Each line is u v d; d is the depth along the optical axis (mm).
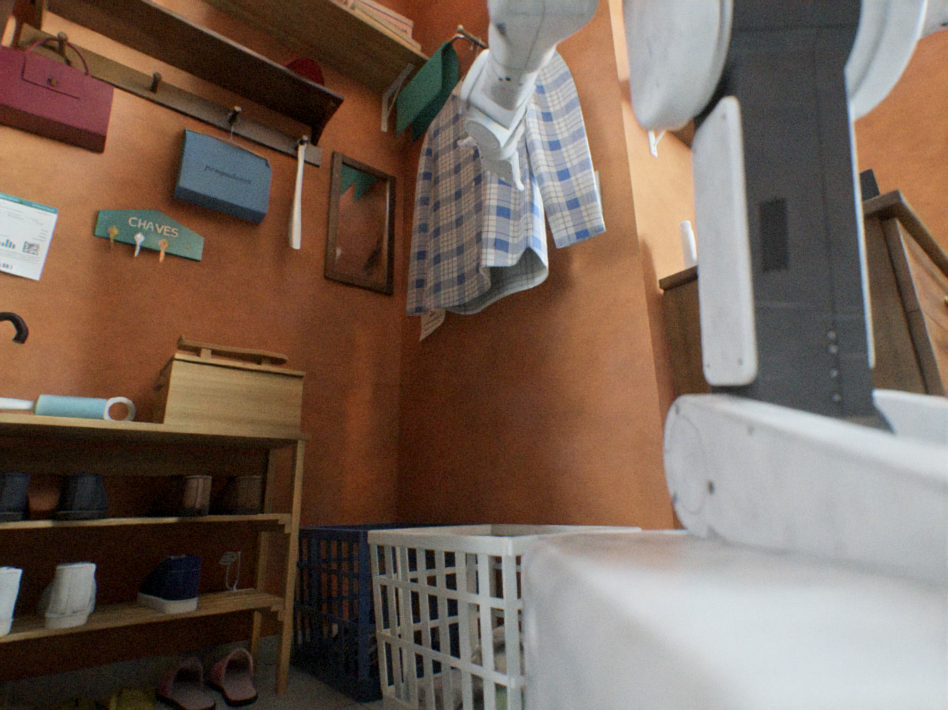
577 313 1272
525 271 1263
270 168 1677
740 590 188
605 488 1126
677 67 466
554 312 1335
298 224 1721
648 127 545
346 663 1250
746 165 459
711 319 519
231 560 1328
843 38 461
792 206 455
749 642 120
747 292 456
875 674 97
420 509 1662
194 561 1127
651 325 1113
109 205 1435
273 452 1508
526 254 1272
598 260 1247
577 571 257
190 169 1513
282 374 1356
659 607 161
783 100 462
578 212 1131
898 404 428
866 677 95
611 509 1106
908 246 857
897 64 463
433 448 1661
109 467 1273
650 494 1040
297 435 1333
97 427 1075
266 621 1441
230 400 1255
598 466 1150
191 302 1511
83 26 1496
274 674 1333
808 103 461
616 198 1234
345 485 1677
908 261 815
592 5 579
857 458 262
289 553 1263
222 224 1622
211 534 1405
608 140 1285
